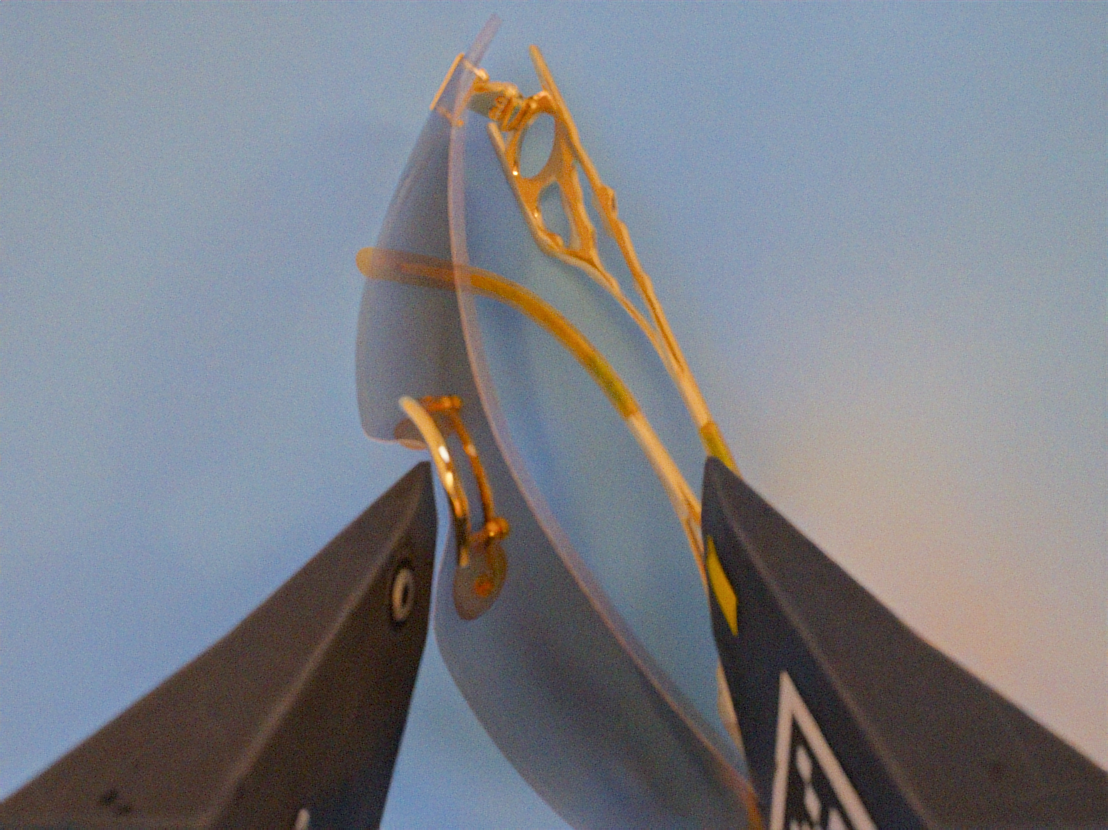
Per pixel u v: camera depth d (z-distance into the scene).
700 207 0.148
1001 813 0.054
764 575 0.080
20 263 0.174
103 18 0.179
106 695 0.156
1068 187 0.137
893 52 0.146
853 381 0.139
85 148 0.175
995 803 0.055
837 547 0.136
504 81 0.159
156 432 0.162
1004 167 0.139
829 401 0.139
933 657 0.068
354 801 0.082
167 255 0.167
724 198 0.148
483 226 0.155
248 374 0.160
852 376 0.139
